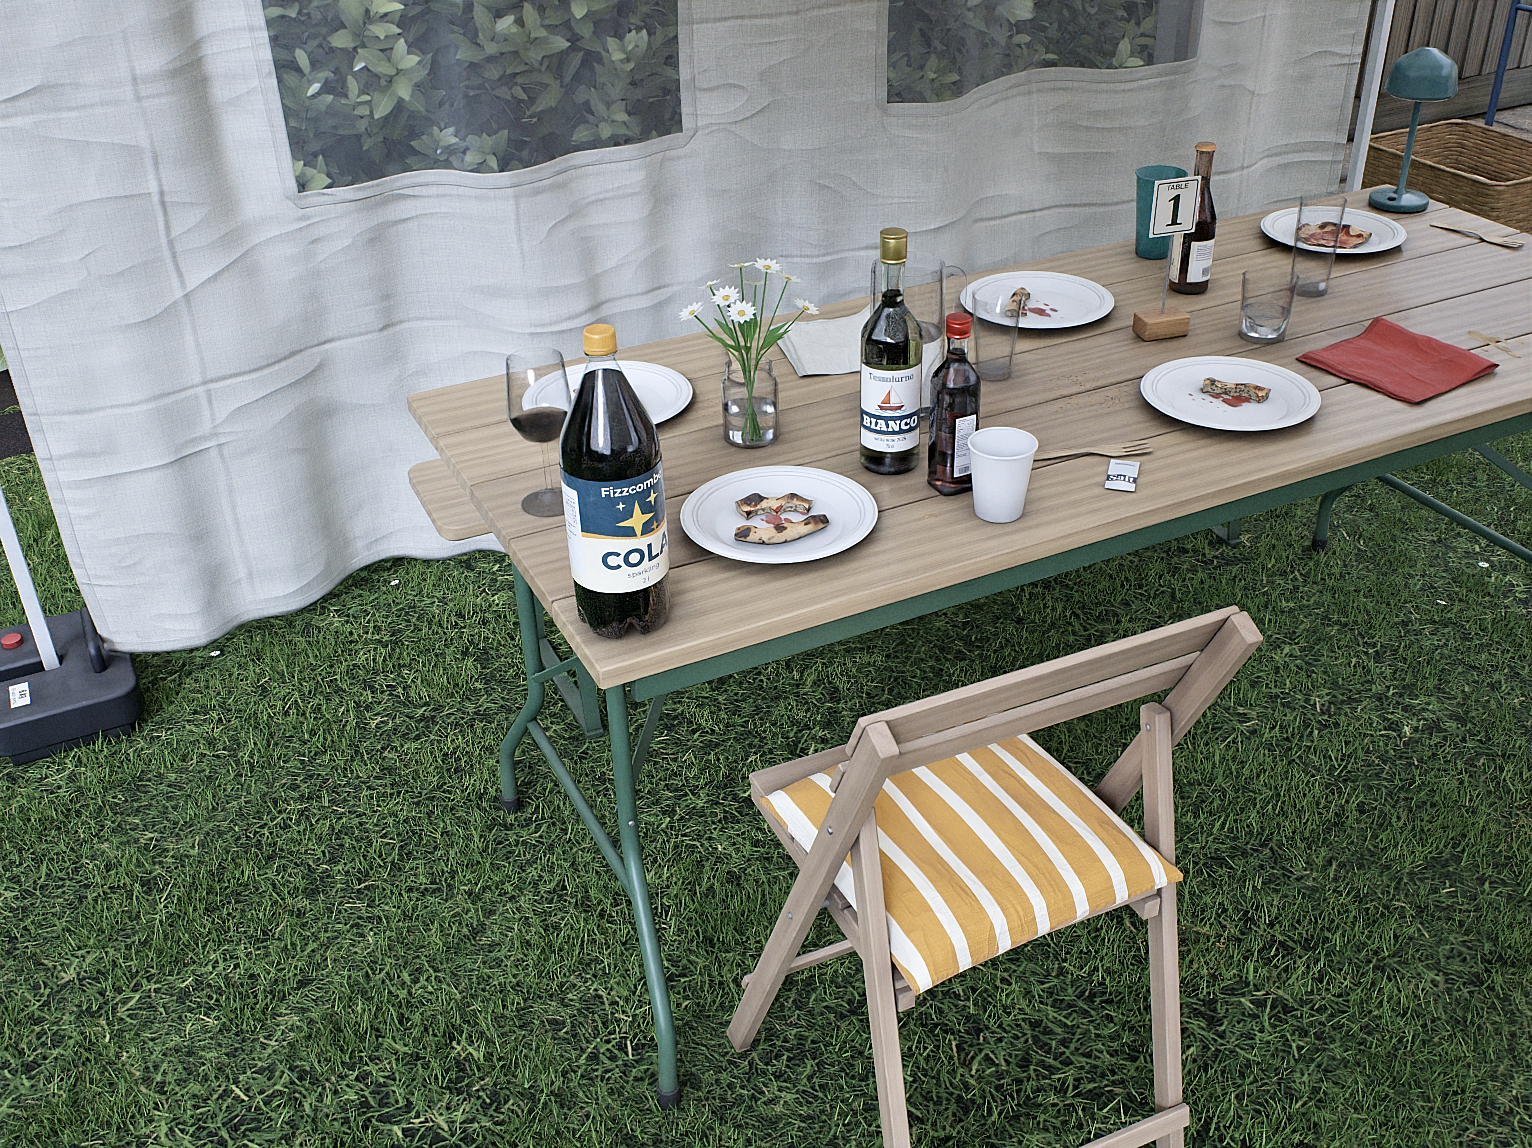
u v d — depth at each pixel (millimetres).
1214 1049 2046
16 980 2214
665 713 2715
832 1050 2063
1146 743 1634
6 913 2332
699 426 2018
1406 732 2610
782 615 1628
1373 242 2527
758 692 2761
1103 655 1445
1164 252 2485
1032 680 1424
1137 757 1700
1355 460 1926
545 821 2477
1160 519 1816
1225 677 1525
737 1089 2012
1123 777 1738
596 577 1549
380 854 2421
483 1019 2127
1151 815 1659
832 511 1812
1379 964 2166
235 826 2489
